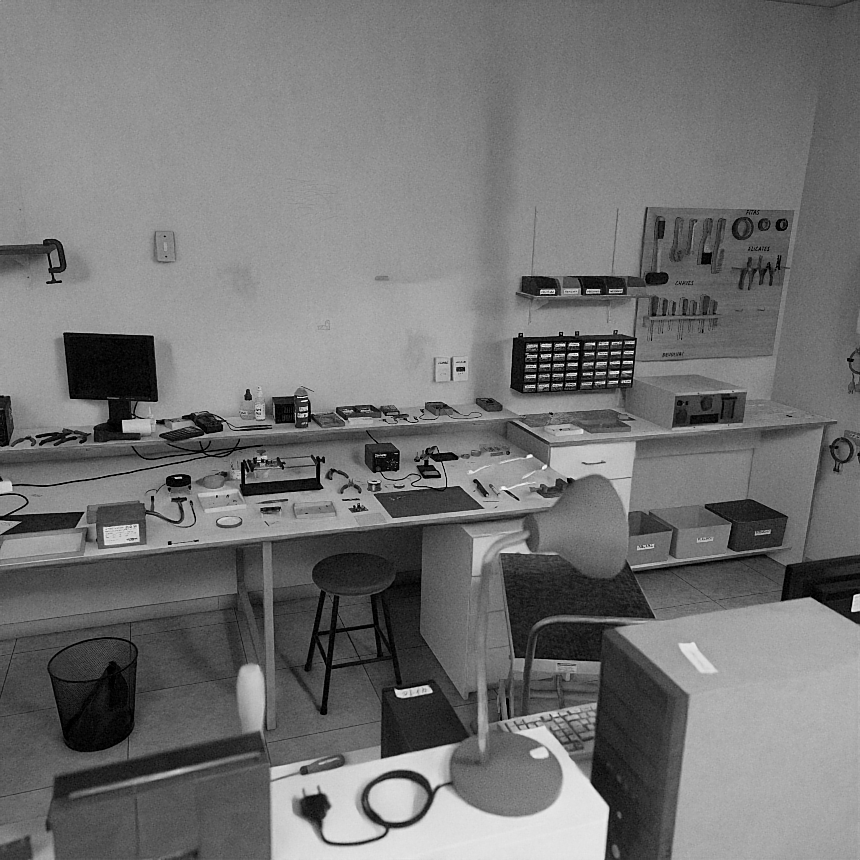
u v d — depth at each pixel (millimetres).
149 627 3571
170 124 3153
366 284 3574
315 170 3375
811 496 4182
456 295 3729
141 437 3155
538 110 3629
